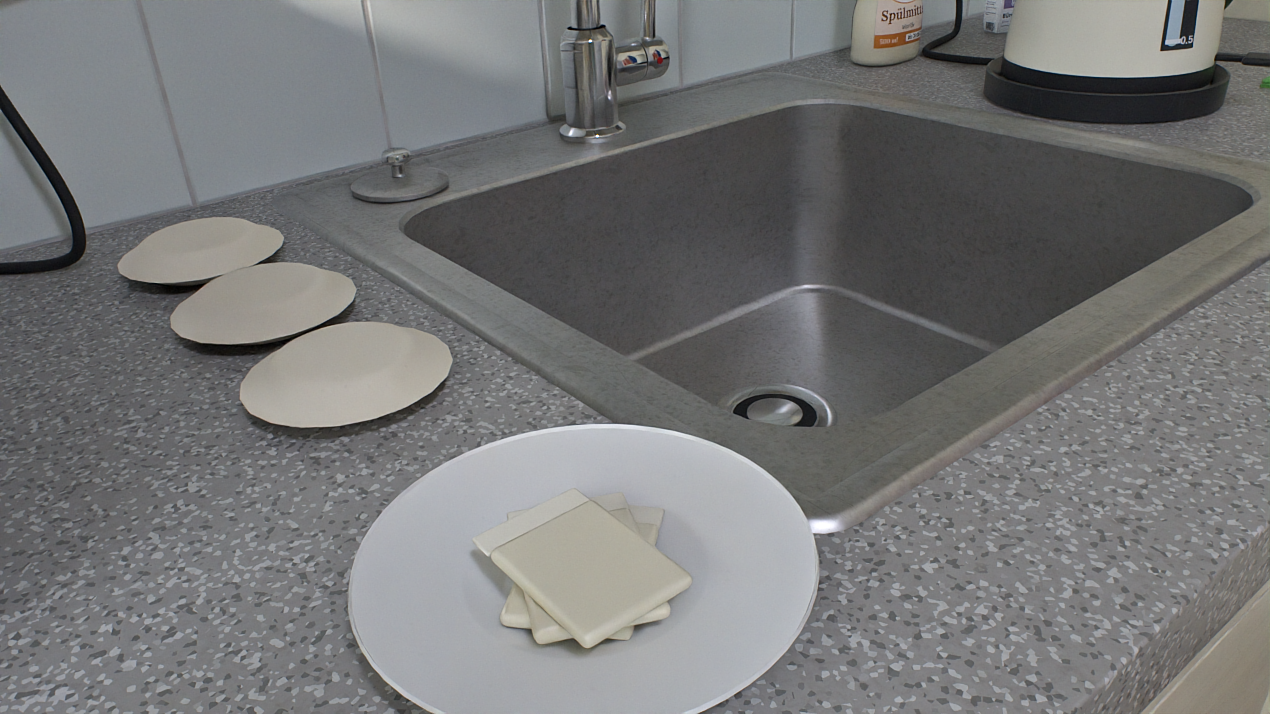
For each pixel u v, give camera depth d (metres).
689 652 0.268
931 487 0.351
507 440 0.358
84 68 0.602
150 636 0.304
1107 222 0.688
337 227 0.611
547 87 0.816
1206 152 0.655
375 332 0.437
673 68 0.894
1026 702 0.265
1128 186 0.670
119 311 0.524
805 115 0.844
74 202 0.563
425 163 0.730
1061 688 0.268
